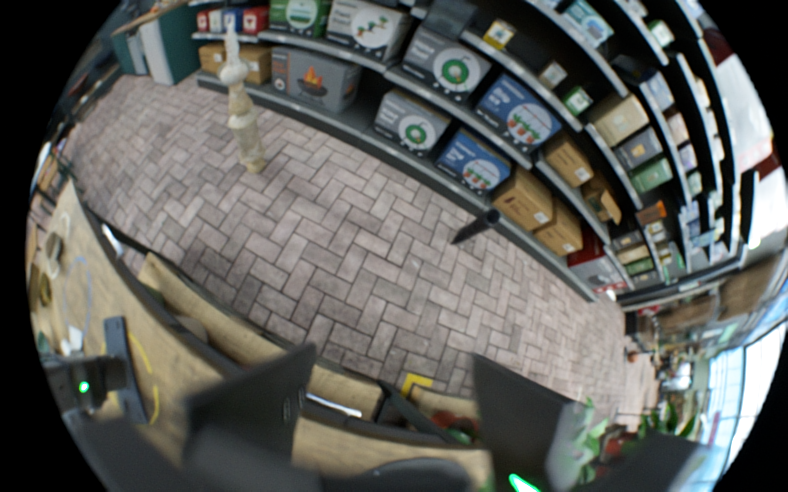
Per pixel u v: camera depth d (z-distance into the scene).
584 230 1.608
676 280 1.374
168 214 0.747
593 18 0.270
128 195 0.583
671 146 0.429
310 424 0.225
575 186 1.060
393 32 0.672
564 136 0.908
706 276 0.923
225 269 0.852
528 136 0.933
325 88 1.014
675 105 0.375
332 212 1.165
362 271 1.135
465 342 1.234
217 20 0.464
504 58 0.609
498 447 0.053
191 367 0.178
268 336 0.729
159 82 0.684
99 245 0.112
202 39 0.710
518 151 1.032
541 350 1.463
